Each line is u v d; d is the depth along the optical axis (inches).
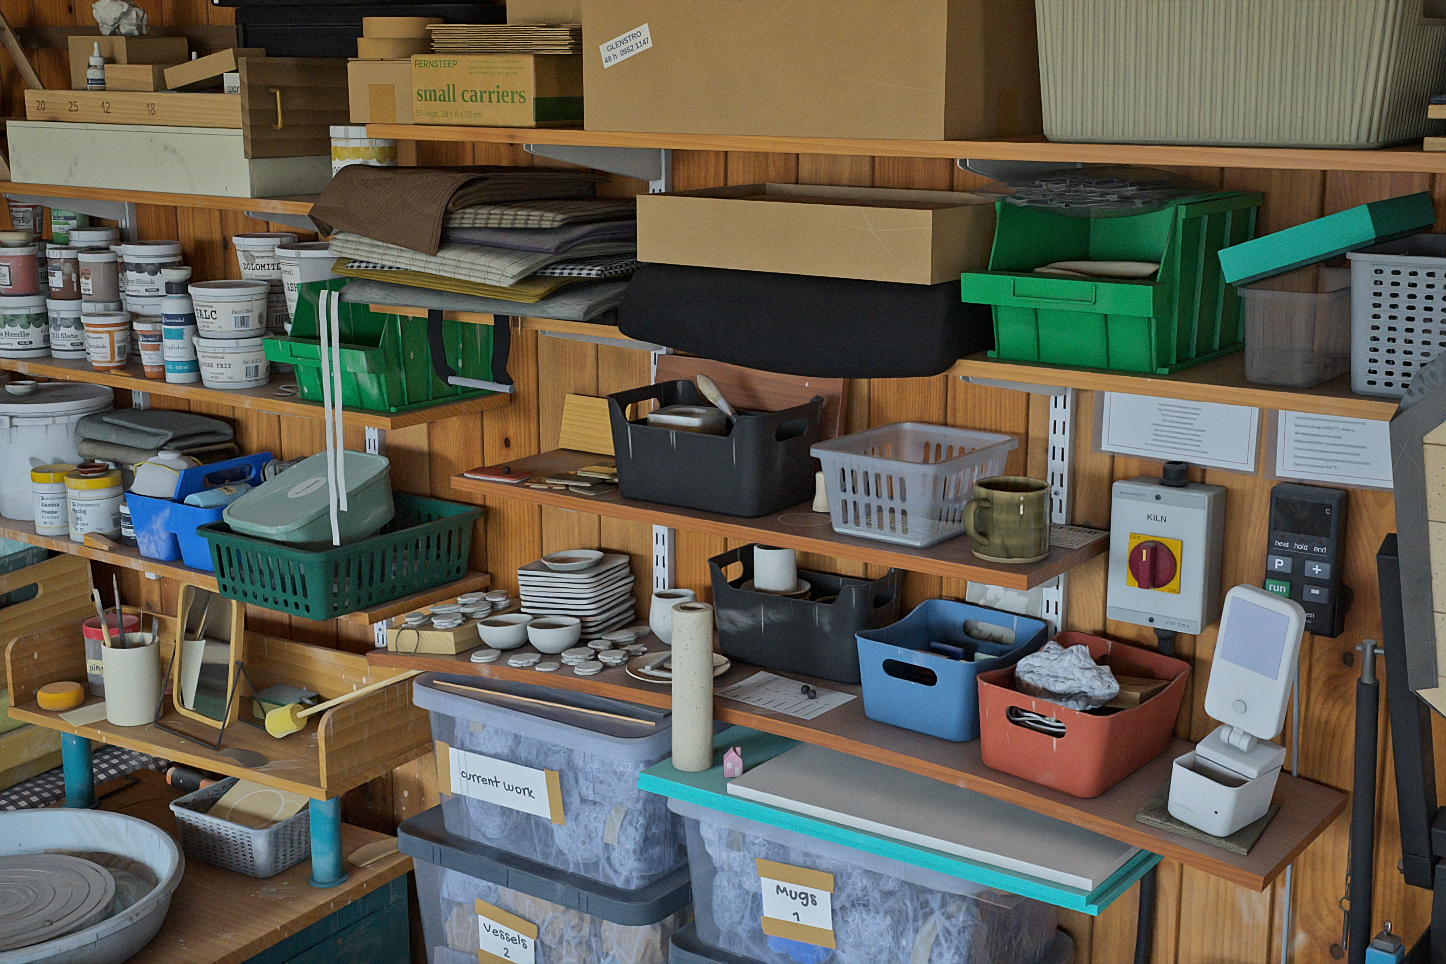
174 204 107.48
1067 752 79.70
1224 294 79.46
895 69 77.09
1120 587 85.48
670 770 88.98
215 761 108.99
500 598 105.21
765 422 88.45
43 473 119.78
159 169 107.79
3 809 121.11
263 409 106.31
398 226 91.94
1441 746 81.02
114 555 116.37
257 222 118.88
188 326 110.40
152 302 116.91
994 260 77.74
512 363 108.43
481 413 110.73
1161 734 84.37
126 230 125.61
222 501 112.61
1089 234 84.92
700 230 84.44
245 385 109.30
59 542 119.49
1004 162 79.49
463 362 106.17
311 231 116.16
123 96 108.54
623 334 87.49
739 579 98.20
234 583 105.63
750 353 83.36
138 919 98.63
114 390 130.65
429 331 94.76
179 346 110.41
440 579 108.95
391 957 114.51
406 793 120.66
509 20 97.20
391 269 93.37
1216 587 84.99
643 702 92.30
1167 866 89.74
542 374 107.22
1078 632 88.49
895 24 76.71
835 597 95.31
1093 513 88.55
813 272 81.20
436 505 112.18
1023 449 90.11
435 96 92.22
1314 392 70.73
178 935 102.97
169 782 123.42
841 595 91.06
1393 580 70.49
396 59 94.36
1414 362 68.60
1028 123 82.33
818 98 79.48
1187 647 87.03
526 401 108.34
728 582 97.41
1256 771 77.52
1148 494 83.77
